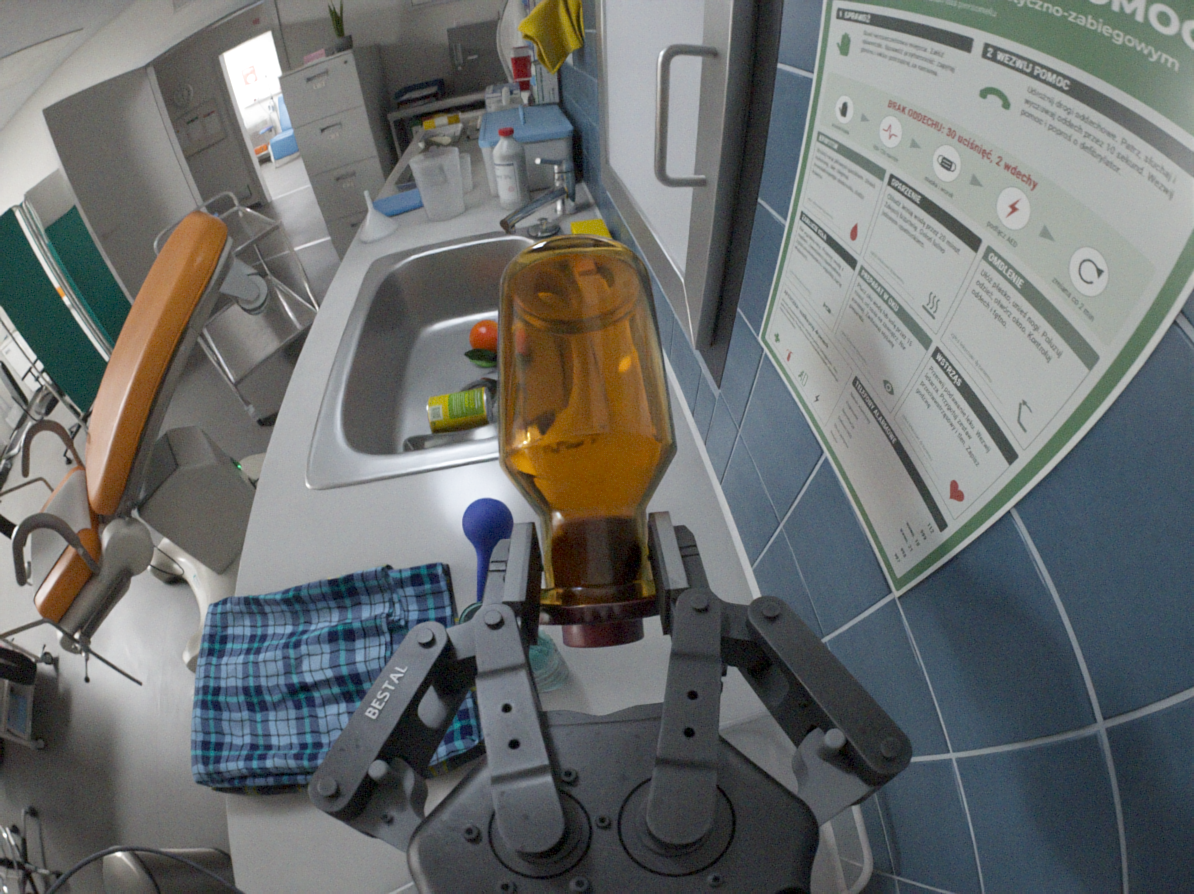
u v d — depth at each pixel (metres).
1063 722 0.090
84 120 0.904
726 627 0.112
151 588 1.242
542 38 0.651
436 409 0.720
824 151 0.192
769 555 0.379
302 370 0.639
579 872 0.059
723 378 0.423
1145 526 0.068
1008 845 0.096
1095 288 0.076
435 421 0.719
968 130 0.103
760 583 0.407
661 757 0.074
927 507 0.179
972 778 0.134
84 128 0.931
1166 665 0.051
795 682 0.092
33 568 0.558
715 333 0.430
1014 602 0.126
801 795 0.072
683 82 0.315
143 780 0.764
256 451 1.668
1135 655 0.065
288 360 2.034
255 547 0.450
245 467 1.463
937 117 0.114
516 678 0.093
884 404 0.202
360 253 0.874
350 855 0.259
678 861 0.060
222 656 0.344
